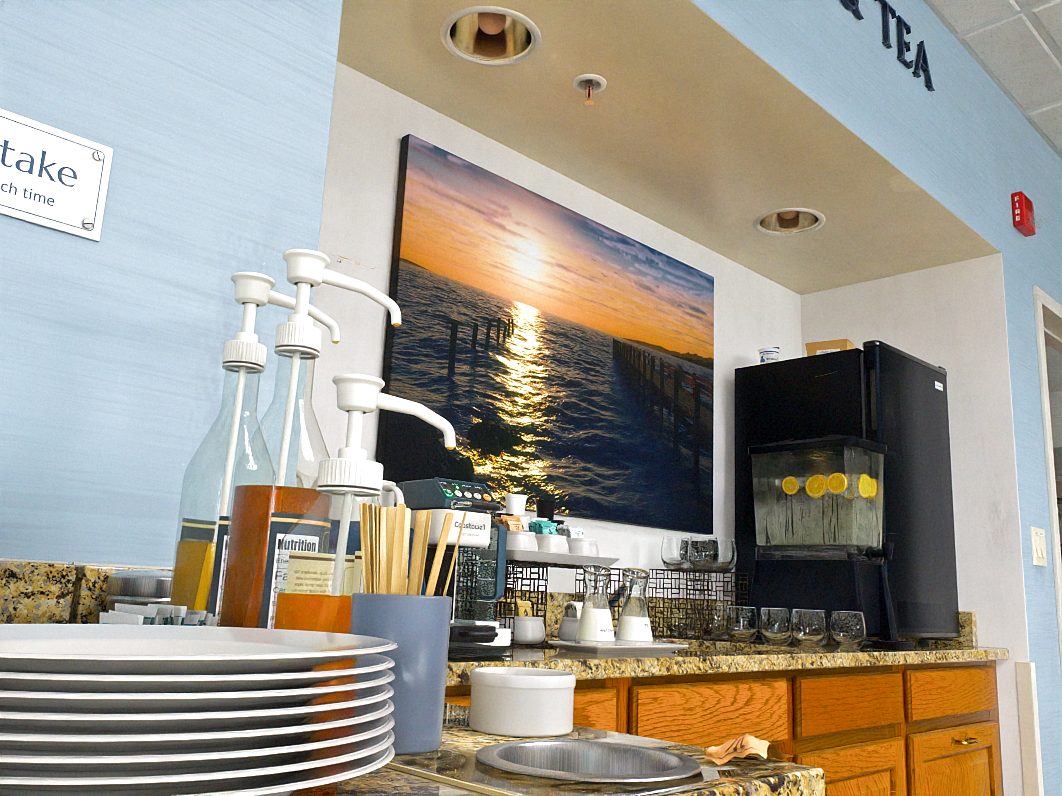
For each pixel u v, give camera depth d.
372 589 0.574
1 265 0.855
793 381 2.789
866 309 3.231
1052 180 3.466
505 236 2.291
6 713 0.300
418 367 2.045
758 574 2.522
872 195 2.575
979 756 2.532
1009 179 3.087
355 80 2.063
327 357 1.924
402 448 1.987
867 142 2.292
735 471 2.881
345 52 1.999
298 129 1.105
